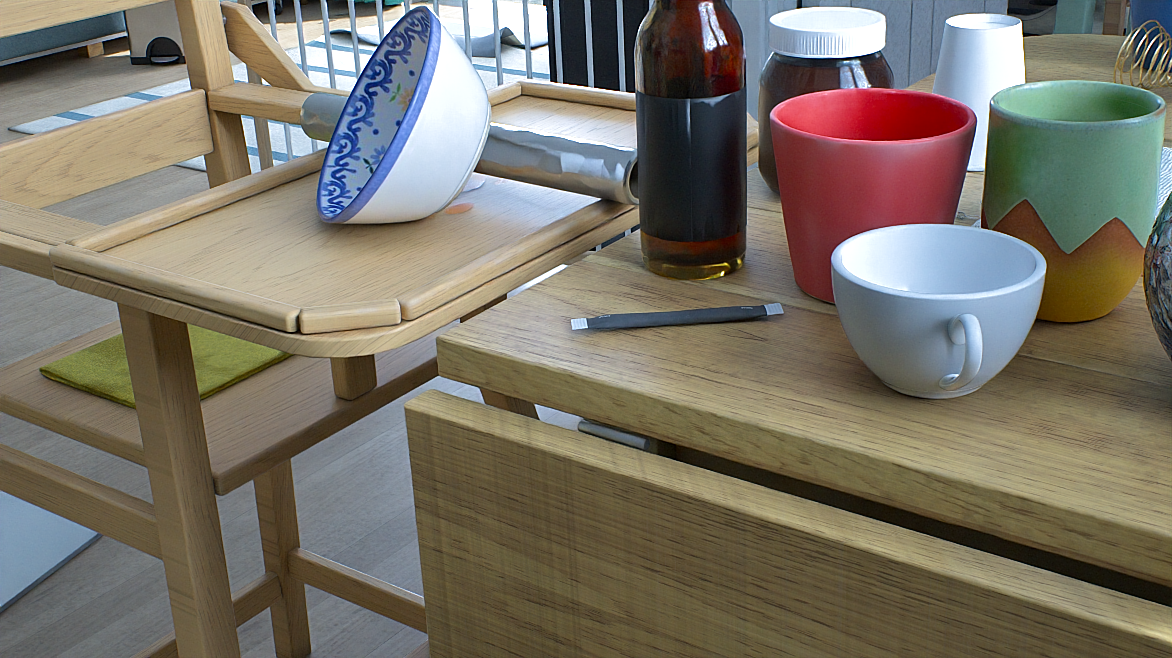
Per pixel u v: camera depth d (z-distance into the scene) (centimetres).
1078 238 72.4
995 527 61.9
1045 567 69.8
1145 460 62.7
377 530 205.0
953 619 61.3
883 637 63.8
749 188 98.4
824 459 65.9
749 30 256.6
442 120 89.1
